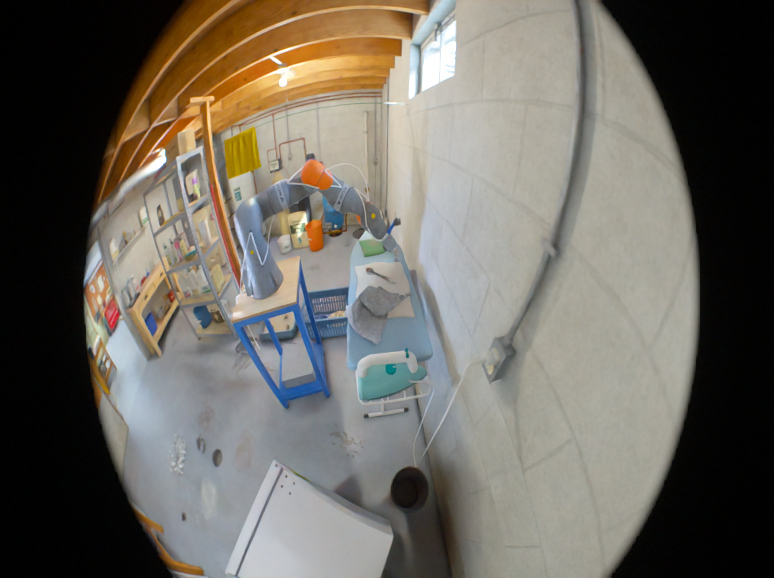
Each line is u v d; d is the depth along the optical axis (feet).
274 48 2.170
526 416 1.139
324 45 3.181
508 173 1.231
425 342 2.619
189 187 5.919
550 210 0.883
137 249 2.865
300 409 4.530
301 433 4.094
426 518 2.946
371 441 4.172
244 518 2.185
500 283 1.519
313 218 11.721
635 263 0.318
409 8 1.630
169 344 4.735
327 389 4.701
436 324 3.285
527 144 0.955
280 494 1.271
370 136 9.712
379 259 4.005
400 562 2.271
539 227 1.005
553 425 0.846
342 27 2.341
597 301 0.586
